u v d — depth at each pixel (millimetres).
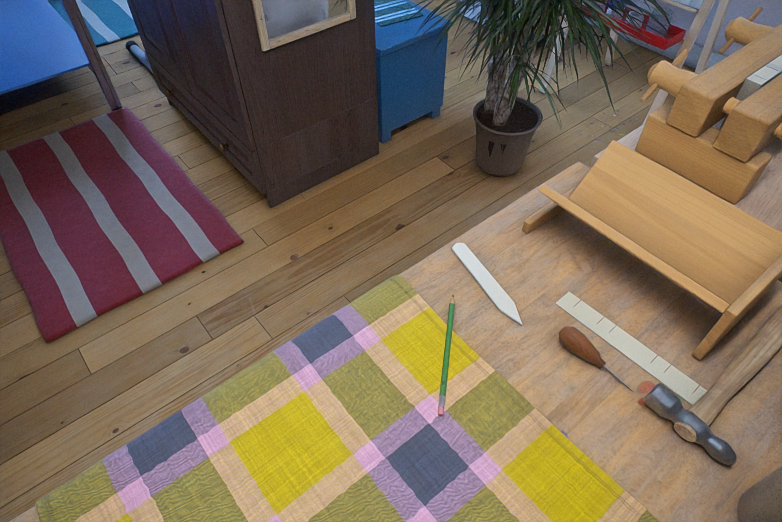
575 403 632
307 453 594
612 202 795
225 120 1958
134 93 2669
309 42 1779
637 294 737
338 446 599
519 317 707
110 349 1692
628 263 774
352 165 2269
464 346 683
